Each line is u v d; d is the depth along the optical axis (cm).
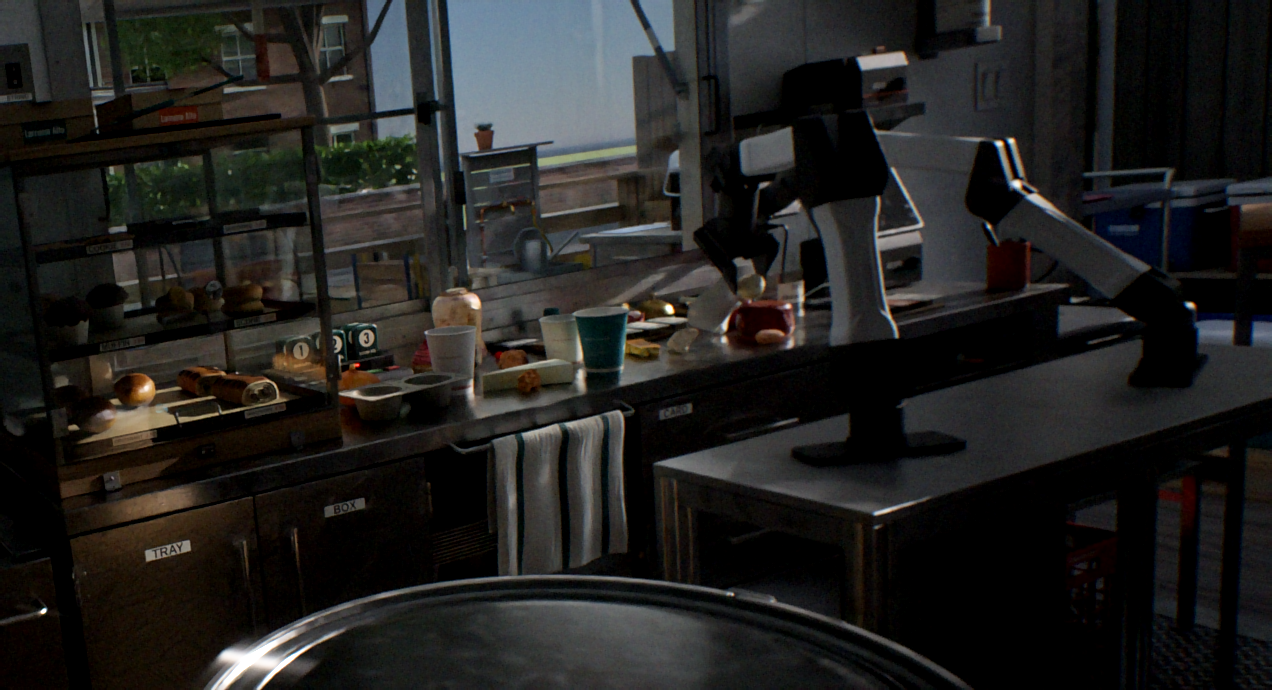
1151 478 193.0
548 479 173.6
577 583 108.3
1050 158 276.6
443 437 171.3
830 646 88.1
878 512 128.8
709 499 151.2
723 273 191.1
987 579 218.6
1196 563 260.3
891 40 259.2
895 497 132.8
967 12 250.3
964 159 182.5
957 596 216.2
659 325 219.2
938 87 266.1
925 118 266.0
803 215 256.9
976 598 218.2
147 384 184.6
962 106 269.6
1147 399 157.7
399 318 223.7
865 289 148.5
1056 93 272.8
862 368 148.1
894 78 233.9
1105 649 253.8
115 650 157.2
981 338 209.0
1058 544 224.6
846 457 147.8
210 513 159.5
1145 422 147.8
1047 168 277.9
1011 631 223.1
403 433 169.9
